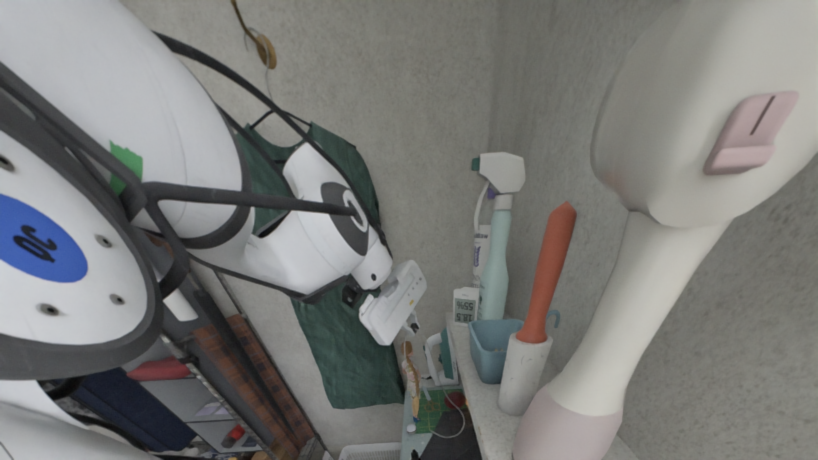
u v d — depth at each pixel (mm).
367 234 359
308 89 647
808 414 148
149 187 124
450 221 869
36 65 101
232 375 891
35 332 85
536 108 440
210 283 946
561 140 373
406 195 811
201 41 586
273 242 339
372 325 494
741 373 178
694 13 81
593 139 146
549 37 385
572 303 375
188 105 147
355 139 715
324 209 200
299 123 686
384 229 870
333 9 571
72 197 87
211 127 159
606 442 192
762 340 166
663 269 111
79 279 88
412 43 611
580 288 354
